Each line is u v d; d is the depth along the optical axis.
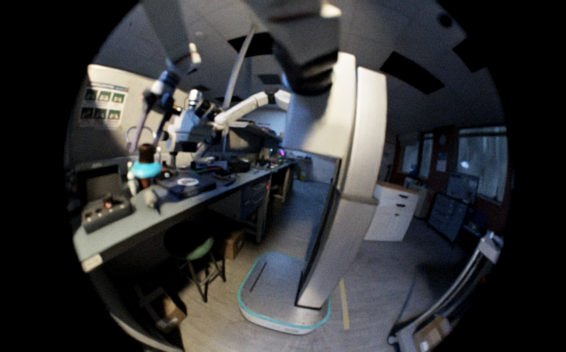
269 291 0.492
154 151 0.188
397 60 0.892
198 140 0.408
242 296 0.424
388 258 1.020
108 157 0.184
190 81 2.321
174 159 0.439
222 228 0.995
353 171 0.319
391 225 1.343
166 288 0.361
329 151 0.314
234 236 0.940
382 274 0.803
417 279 0.567
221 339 0.221
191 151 0.400
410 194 1.241
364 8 0.378
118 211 0.108
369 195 0.316
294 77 0.205
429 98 1.158
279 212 1.997
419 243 1.171
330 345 0.251
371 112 0.285
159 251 0.523
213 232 0.905
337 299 0.621
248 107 0.746
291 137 0.321
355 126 0.303
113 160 0.209
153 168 0.182
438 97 0.947
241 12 0.639
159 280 0.378
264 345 0.256
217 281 0.637
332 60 0.167
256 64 1.916
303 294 0.399
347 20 0.640
